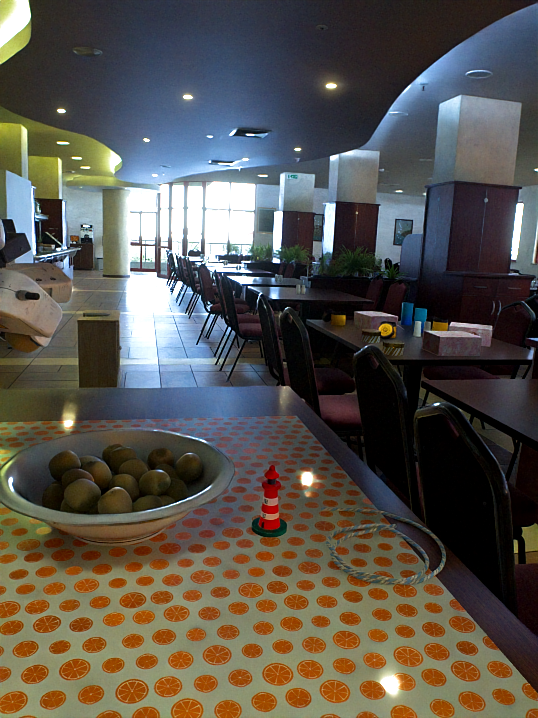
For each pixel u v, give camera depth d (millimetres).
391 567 818
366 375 1812
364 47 3768
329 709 557
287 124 6442
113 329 4259
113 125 6899
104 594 724
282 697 570
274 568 803
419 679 601
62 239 11817
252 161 9641
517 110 5647
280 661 621
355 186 9214
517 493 1818
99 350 4270
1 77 4828
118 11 3312
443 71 4809
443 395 1976
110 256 16285
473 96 5521
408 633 675
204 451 993
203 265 6694
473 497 1051
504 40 3988
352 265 6297
